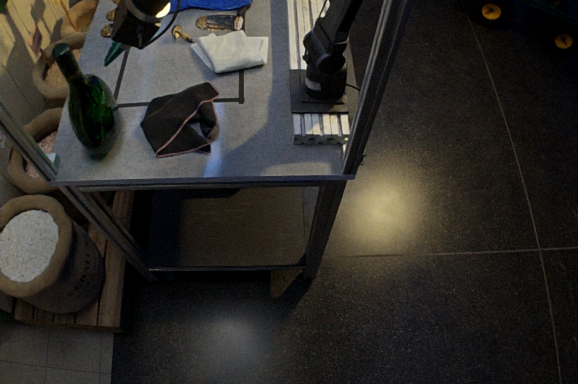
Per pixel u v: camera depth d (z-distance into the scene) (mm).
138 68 1043
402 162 2023
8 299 1468
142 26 618
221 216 1616
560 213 1939
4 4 1321
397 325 1694
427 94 2212
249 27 1114
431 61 2321
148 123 946
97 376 1554
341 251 1824
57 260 1187
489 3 2332
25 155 792
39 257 1222
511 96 2246
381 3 2522
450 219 1904
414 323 1699
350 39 2363
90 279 1398
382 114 2140
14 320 1522
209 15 1128
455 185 1981
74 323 1496
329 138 948
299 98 955
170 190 1655
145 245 1802
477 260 1823
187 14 1133
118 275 1579
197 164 927
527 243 1865
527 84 2298
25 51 1561
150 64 1049
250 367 1606
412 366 1623
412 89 2221
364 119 758
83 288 1375
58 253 1194
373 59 620
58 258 1190
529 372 1607
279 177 929
